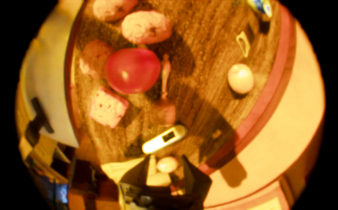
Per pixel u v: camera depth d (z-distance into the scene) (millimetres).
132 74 80
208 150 375
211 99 253
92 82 129
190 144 385
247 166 214
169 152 371
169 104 172
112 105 153
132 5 66
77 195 706
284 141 113
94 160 1653
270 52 133
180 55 155
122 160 314
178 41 137
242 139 256
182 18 109
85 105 146
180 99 219
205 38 142
